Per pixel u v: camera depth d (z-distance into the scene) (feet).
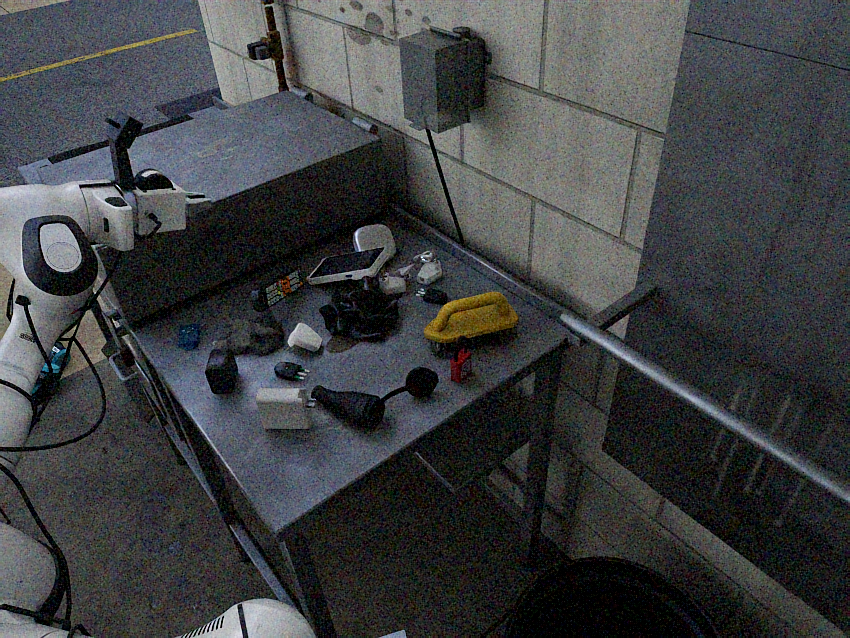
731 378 3.377
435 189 4.798
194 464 5.918
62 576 2.365
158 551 5.934
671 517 4.301
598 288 3.894
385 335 3.947
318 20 5.038
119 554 5.926
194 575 5.734
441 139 4.470
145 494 6.432
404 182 5.095
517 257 4.383
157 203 3.120
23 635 1.931
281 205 4.336
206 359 3.856
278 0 5.391
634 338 3.819
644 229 3.418
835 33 2.298
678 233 3.241
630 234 3.510
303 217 4.500
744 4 2.501
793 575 3.634
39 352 2.894
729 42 2.620
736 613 4.200
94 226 2.937
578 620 4.550
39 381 7.452
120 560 5.878
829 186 2.559
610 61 3.125
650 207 3.324
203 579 5.701
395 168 5.109
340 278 4.229
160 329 4.095
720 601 4.278
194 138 4.765
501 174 4.135
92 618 5.462
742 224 2.938
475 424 4.729
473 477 4.375
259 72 6.301
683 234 3.220
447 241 4.547
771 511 3.558
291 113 5.040
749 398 3.341
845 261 2.639
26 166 6.082
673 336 3.570
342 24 4.801
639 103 3.101
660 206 3.256
